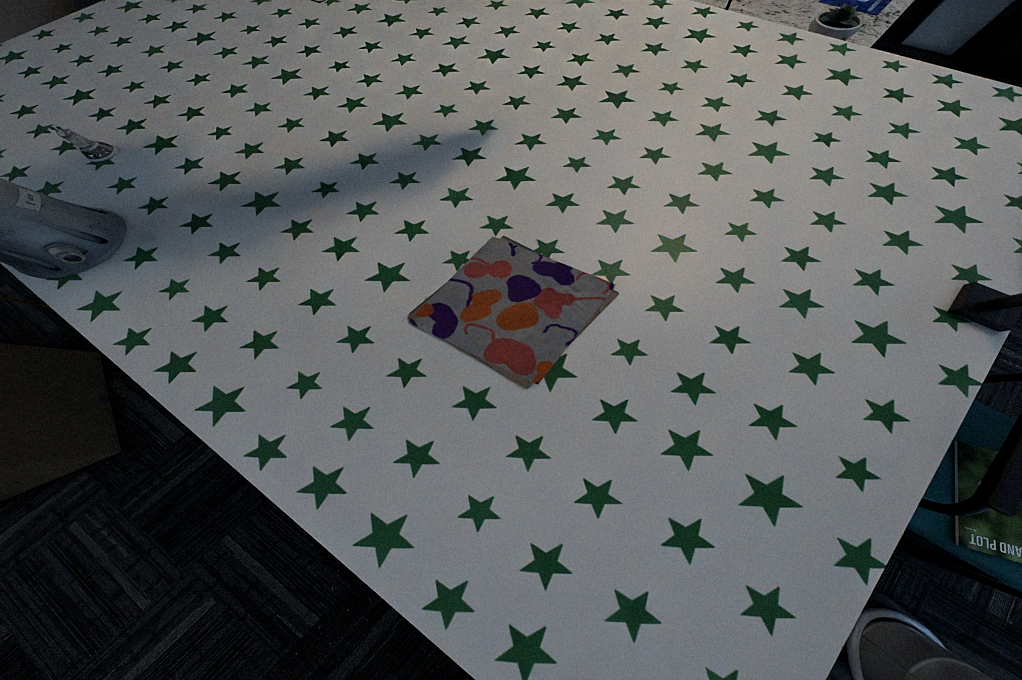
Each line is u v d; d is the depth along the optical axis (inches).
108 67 23.40
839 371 13.61
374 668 36.28
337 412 13.69
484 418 13.40
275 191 18.43
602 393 13.61
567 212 17.17
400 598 11.25
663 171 17.99
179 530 42.02
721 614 10.79
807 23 30.86
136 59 23.65
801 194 17.08
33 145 20.57
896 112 19.05
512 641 10.72
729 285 15.26
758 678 10.18
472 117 20.14
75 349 52.08
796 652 10.37
